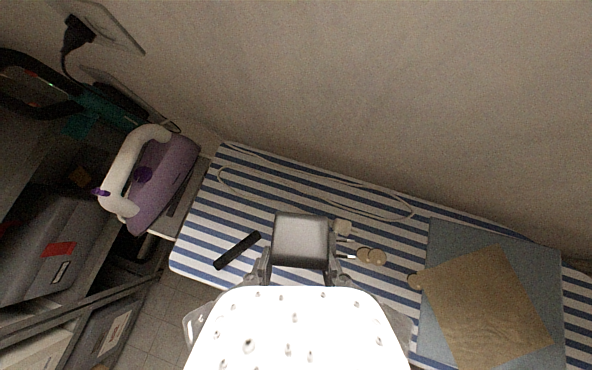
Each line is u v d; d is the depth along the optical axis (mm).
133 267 1162
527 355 363
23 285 618
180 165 444
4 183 491
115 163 343
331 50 210
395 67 204
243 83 319
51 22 329
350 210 430
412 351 369
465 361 362
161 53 313
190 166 474
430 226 423
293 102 325
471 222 424
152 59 337
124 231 1178
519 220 504
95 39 320
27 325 619
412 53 185
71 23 277
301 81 270
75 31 284
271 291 108
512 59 163
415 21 160
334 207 438
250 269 411
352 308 97
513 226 564
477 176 362
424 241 416
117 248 1158
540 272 396
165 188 433
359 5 161
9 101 340
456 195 480
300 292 107
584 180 278
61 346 753
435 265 404
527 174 307
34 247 617
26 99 550
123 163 348
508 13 137
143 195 403
